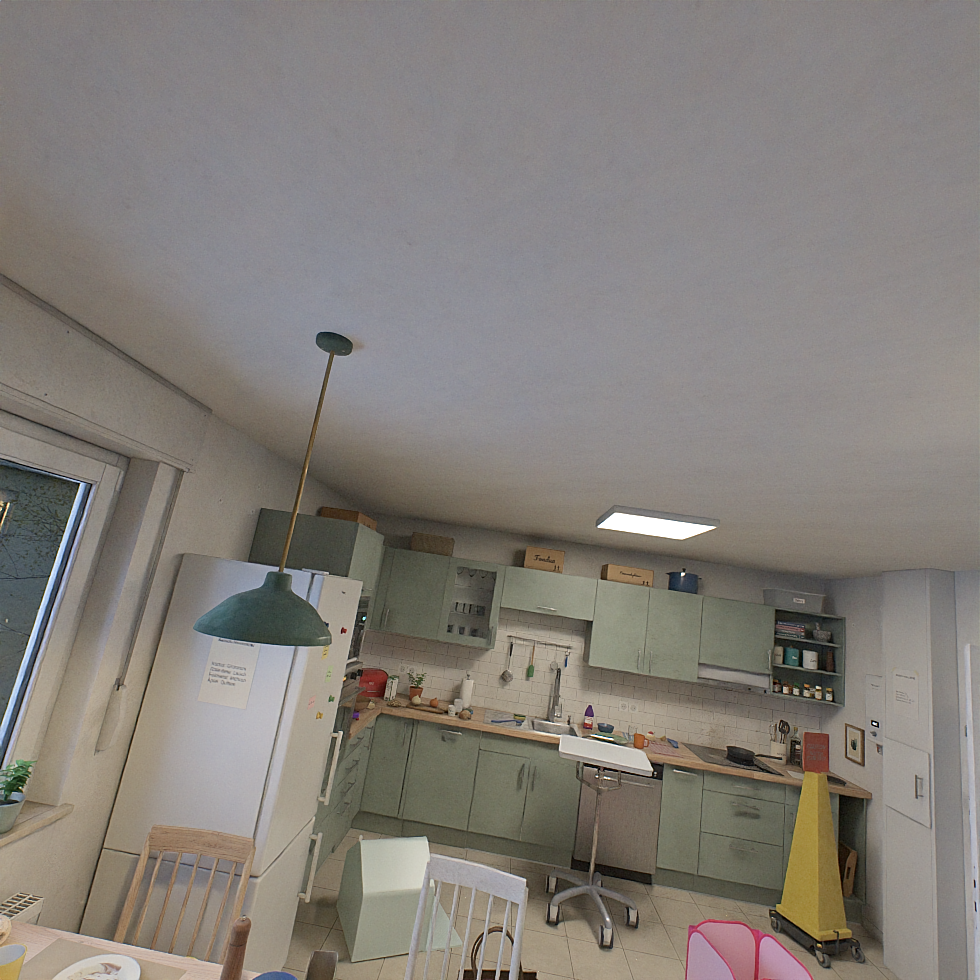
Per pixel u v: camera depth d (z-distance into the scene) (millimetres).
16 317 1354
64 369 1512
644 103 624
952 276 821
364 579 3081
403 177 796
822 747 3543
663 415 1546
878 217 733
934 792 2995
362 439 2350
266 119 731
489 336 1241
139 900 1934
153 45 649
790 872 3396
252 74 666
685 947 3032
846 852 3755
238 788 2005
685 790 3752
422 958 2603
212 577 2185
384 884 2633
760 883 3610
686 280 930
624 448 1903
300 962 2450
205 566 2196
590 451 2001
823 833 3337
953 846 2934
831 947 3135
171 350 1646
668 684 4448
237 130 758
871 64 545
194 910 1920
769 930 3349
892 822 3263
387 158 765
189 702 2080
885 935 3192
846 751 3970
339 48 616
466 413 1796
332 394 1818
